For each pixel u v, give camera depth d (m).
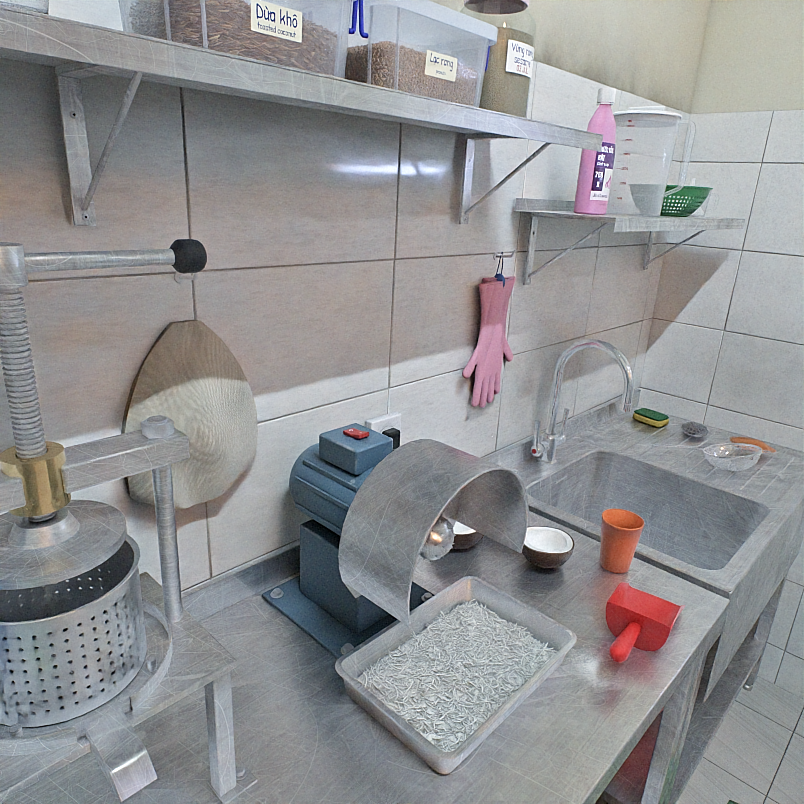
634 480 1.717
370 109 0.693
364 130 1.006
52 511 0.561
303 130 0.922
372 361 1.162
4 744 0.536
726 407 2.006
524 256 1.442
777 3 1.699
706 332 2.002
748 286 1.890
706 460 1.742
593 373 1.885
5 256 0.490
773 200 1.799
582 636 1.004
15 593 0.652
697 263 1.978
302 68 0.670
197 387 0.861
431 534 0.856
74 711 0.574
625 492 1.741
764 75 1.753
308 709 0.835
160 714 0.815
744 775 1.740
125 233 0.774
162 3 0.584
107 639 0.580
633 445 1.815
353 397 1.152
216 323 0.900
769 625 1.951
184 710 0.823
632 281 1.918
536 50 1.275
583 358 1.808
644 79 1.638
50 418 0.767
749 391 1.948
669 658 0.966
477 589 1.055
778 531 1.372
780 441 1.915
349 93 0.667
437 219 1.190
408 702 0.835
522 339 1.532
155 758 0.753
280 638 0.962
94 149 0.724
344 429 0.984
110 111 0.726
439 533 0.859
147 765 0.548
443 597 1.014
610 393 2.022
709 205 1.920
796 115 1.720
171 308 0.845
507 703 0.803
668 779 1.263
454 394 1.382
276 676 0.888
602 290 1.783
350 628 0.975
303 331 1.022
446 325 1.296
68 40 0.468
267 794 0.717
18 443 0.547
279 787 0.726
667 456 1.755
